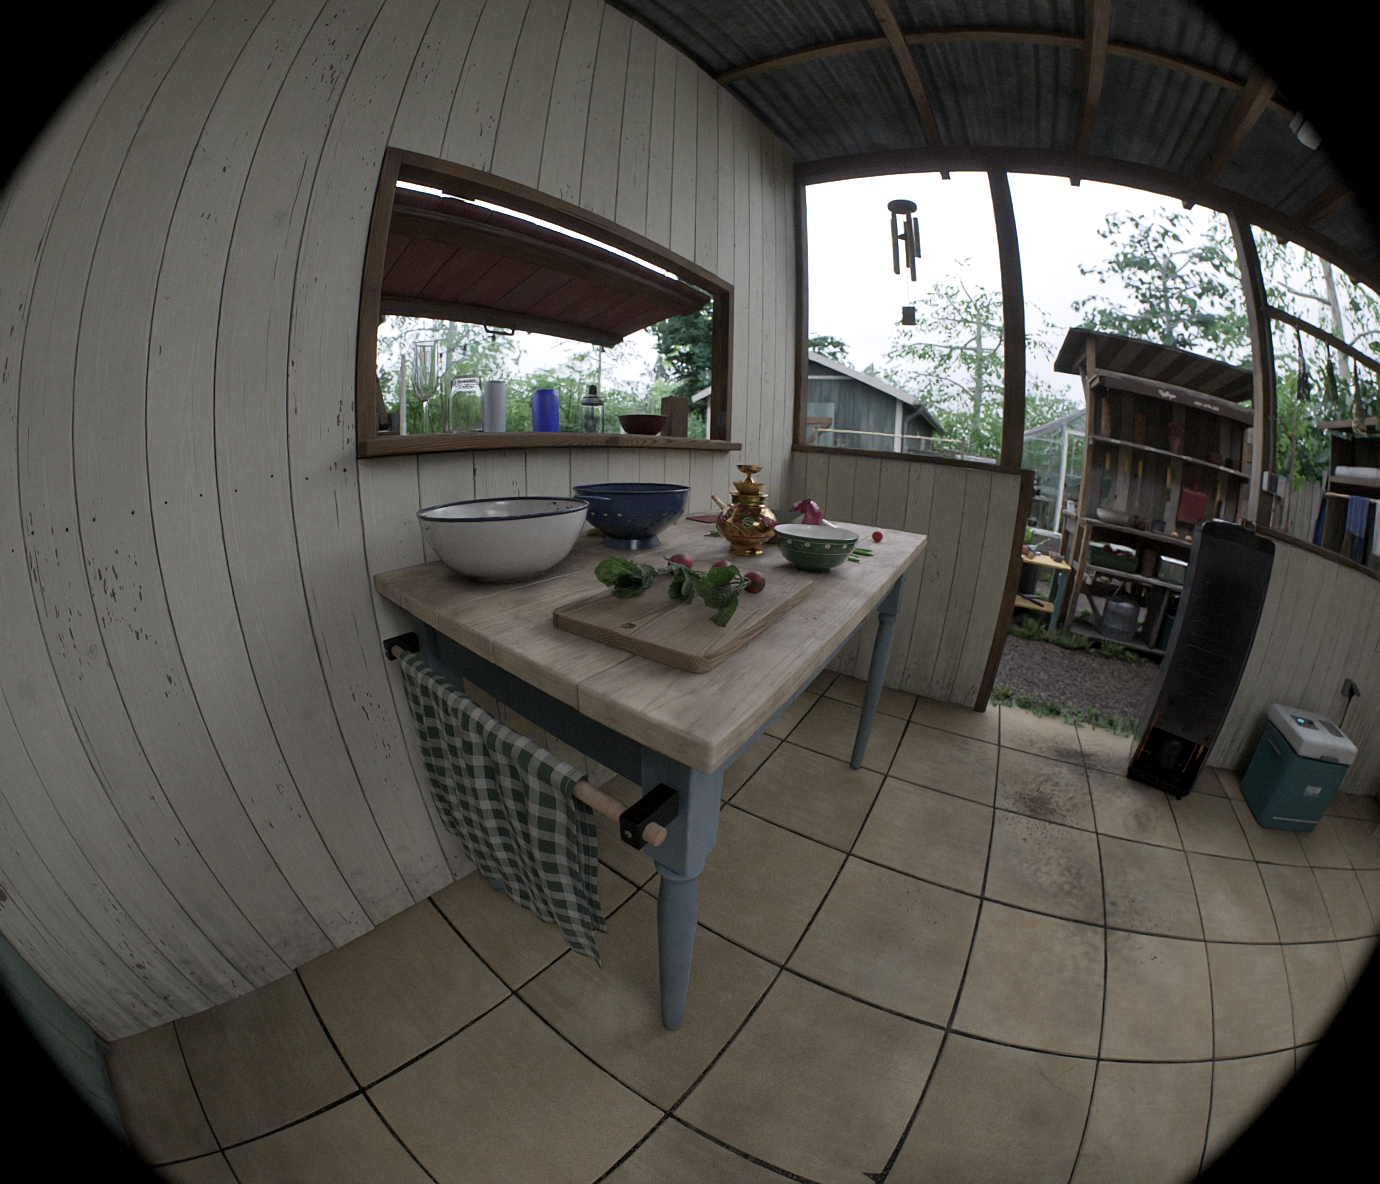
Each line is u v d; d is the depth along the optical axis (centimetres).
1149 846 80.0
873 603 66.8
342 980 57.6
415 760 81.3
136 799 33.5
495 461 85.7
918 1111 38.0
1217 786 88.5
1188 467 176.9
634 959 78.2
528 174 70.0
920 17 50.9
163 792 38.3
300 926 57.8
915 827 113.4
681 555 63.9
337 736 66.9
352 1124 27.6
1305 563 62.2
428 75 42.6
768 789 134.7
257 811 53.3
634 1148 37.4
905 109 106.0
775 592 58.2
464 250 83.8
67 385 18.7
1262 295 47.7
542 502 80.0
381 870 75.1
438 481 76.6
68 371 18.1
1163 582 189.4
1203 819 78.3
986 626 164.3
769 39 78.5
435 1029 54.2
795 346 184.4
